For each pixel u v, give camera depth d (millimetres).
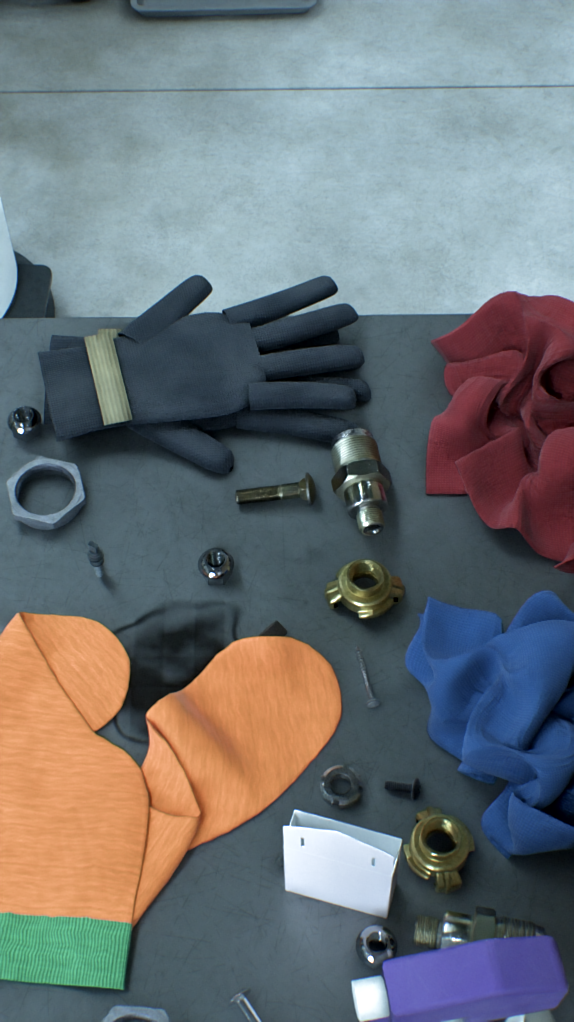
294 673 1031
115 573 1078
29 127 2556
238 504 1107
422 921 922
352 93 2588
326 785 987
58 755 1005
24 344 1184
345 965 935
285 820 983
